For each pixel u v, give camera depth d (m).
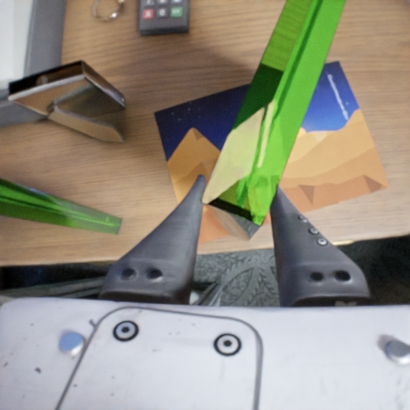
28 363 0.066
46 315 0.077
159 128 0.513
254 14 0.520
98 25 0.551
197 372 0.064
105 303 0.081
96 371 0.064
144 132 0.516
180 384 0.062
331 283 0.087
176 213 0.123
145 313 0.077
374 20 0.496
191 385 0.062
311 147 0.484
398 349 0.063
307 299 0.085
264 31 0.514
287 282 0.093
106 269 1.443
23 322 0.075
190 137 0.506
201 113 0.509
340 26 0.501
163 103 0.518
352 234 0.463
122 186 0.510
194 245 0.115
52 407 0.058
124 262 0.098
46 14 0.491
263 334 0.071
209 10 0.530
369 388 0.058
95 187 0.515
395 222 0.458
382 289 1.302
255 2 0.522
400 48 0.485
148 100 0.522
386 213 0.461
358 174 0.471
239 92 0.506
